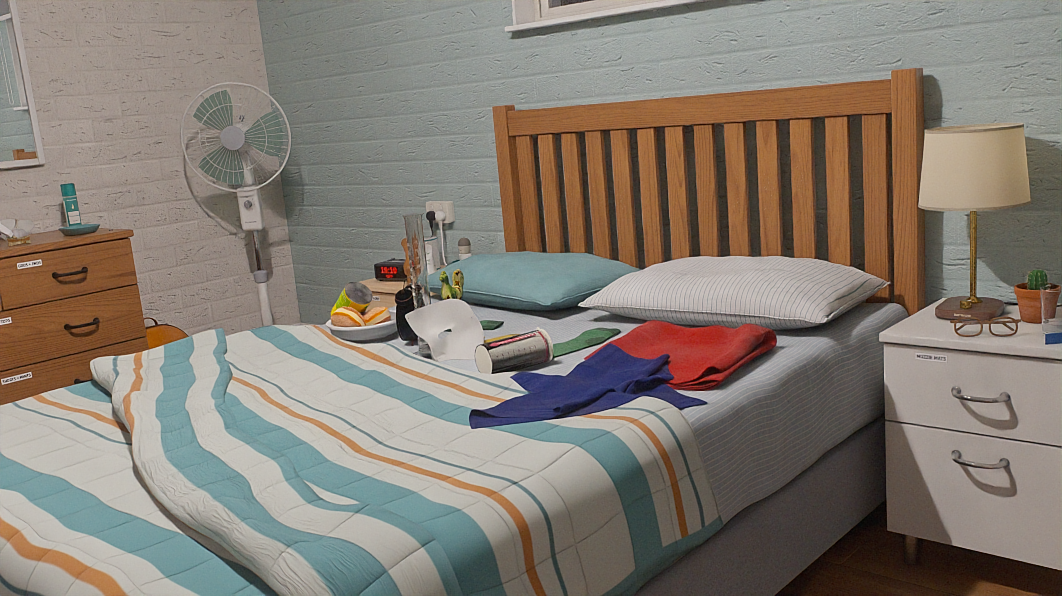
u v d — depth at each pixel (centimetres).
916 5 232.0
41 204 350.9
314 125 399.7
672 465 155.8
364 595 111.9
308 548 116.1
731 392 180.2
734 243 271.7
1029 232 225.4
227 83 362.6
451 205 352.5
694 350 204.8
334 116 389.7
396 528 121.5
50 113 351.1
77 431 188.5
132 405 181.5
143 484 156.4
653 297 234.6
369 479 145.8
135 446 164.1
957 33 227.1
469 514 128.9
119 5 366.8
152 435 168.7
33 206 348.9
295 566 113.3
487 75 329.4
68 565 128.2
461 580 122.2
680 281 234.1
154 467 155.2
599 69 298.1
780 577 196.7
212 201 400.4
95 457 172.0
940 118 233.5
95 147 363.8
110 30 365.0
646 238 291.6
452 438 160.7
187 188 391.9
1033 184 222.8
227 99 360.2
